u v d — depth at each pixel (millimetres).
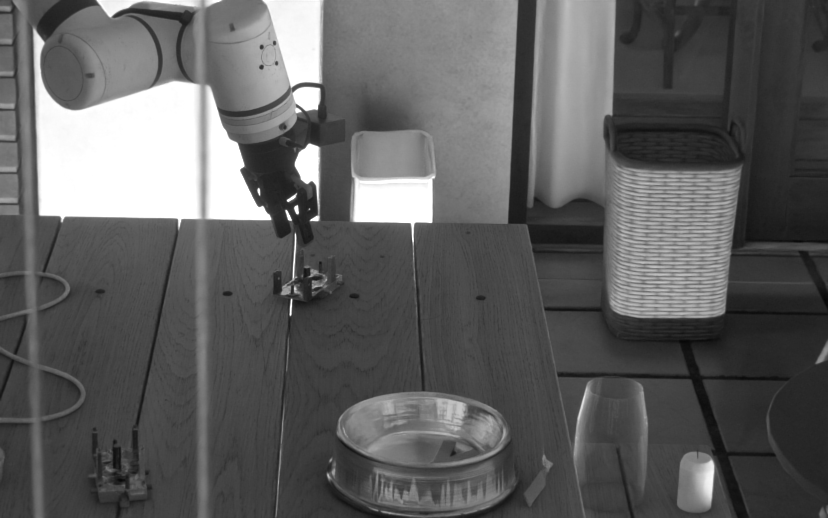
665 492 3285
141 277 3169
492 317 3068
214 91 2950
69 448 2663
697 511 3227
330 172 5175
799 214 5509
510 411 2791
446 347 2969
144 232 3334
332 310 3077
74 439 2686
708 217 4849
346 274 3201
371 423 2652
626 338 4962
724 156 5003
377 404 2657
